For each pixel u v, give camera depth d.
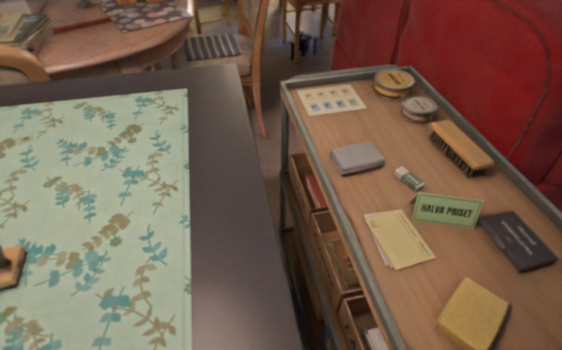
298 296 1.172
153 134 0.714
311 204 1.050
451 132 0.708
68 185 0.614
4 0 1.362
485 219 0.580
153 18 1.415
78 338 0.428
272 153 1.976
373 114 0.824
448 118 0.809
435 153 0.723
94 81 0.869
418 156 0.717
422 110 0.783
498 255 0.549
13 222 0.557
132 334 0.430
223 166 0.645
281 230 1.366
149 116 0.759
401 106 0.846
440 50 1.157
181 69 0.908
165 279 0.483
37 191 0.604
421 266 0.537
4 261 0.471
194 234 0.537
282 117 0.994
